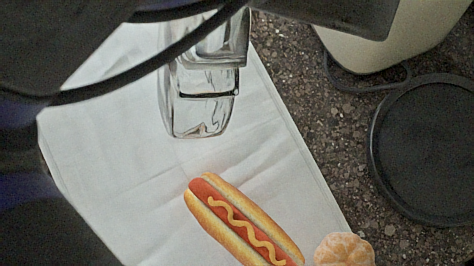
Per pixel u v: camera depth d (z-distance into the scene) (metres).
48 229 0.128
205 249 0.748
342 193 0.765
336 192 0.765
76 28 0.132
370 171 0.766
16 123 0.144
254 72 0.795
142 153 0.772
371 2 0.271
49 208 0.135
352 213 0.760
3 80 0.128
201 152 0.772
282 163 0.771
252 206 0.720
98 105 0.784
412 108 0.772
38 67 0.133
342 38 0.726
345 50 0.743
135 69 0.176
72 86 0.789
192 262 0.745
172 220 0.755
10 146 0.139
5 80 0.128
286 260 0.697
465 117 0.771
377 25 0.277
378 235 0.754
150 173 0.766
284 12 0.273
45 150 0.771
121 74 0.173
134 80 0.175
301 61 0.800
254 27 0.809
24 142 0.148
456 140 0.764
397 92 0.772
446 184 0.752
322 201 0.762
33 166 0.148
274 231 0.709
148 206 0.758
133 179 0.765
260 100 0.787
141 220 0.754
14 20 0.119
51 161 0.768
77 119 0.780
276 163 0.771
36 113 0.151
